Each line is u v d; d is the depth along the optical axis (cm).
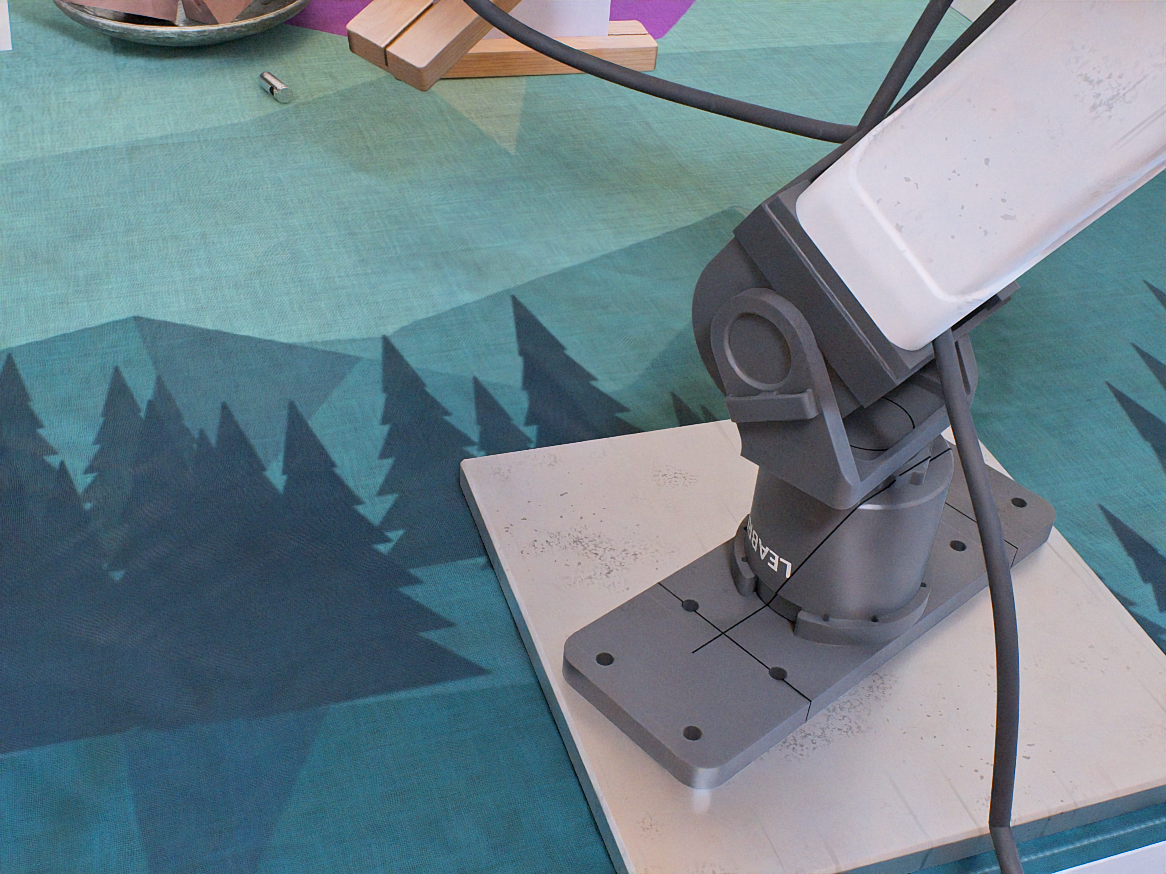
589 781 43.1
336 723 45.7
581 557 50.7
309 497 54.6
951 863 42.8
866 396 40.3
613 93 86.9
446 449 57.5
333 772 44.1
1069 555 52.5
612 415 60.1
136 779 43.3
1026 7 33.3
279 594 50.2
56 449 55.9
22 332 62.3
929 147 36.4
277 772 43.9
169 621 48.8
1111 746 45.1
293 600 50.0
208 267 67.6
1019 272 37.3
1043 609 50.0
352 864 41.4
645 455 55.7
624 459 55.4
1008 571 37.5
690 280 69.5
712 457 55.9
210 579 50.6
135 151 76.8
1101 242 75.6
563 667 45.9
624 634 46.4
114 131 78.6
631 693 44.3
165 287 66.0
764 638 46.6
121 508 53.4
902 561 45.2
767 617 47.5
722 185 77.9
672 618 47.1
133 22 90.7
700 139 82.4
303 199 73.6
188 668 47.1
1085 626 49.5
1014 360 65.6
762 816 42.0
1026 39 33.5
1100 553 54.9
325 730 45.4
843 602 45.9
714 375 44.3
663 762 43.2
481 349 63.5
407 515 54.1
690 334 65.6
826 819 42.1
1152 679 47.6
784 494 44.8
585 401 60.8
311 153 77.9
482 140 80.5
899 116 37.1
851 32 98.0
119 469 55.2
